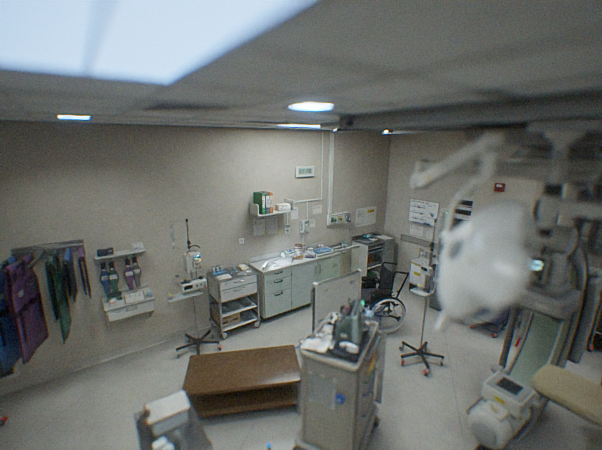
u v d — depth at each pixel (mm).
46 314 3737
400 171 6426
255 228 5115
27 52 833
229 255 4950
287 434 3143
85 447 3011
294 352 3680
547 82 1246
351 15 597
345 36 712
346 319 2598
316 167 5563
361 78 1173
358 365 2434
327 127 3540
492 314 1295
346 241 6390
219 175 4587
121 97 1639
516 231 1320
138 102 1831
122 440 3082
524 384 3026
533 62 945
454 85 1286
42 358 3807
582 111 1449
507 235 1321
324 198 5818
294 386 3545
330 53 847
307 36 712
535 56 880
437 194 5844
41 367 3821
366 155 6203
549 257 2503
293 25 647
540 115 1577
